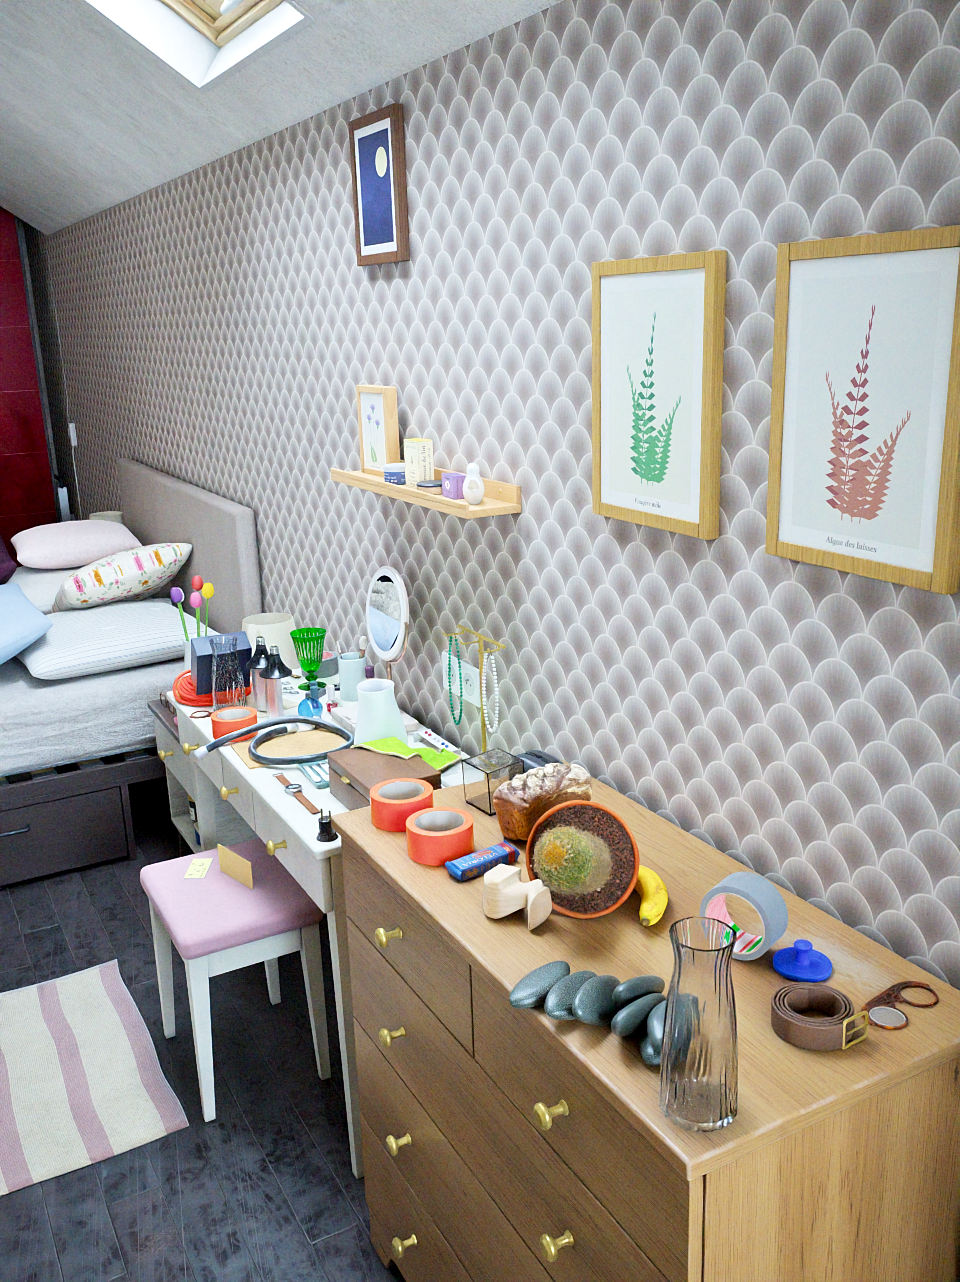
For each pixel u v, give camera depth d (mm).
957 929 1402
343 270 2724
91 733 3626
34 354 6252
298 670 3149
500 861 1726
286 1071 2676
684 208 1628
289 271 3039
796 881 1647
